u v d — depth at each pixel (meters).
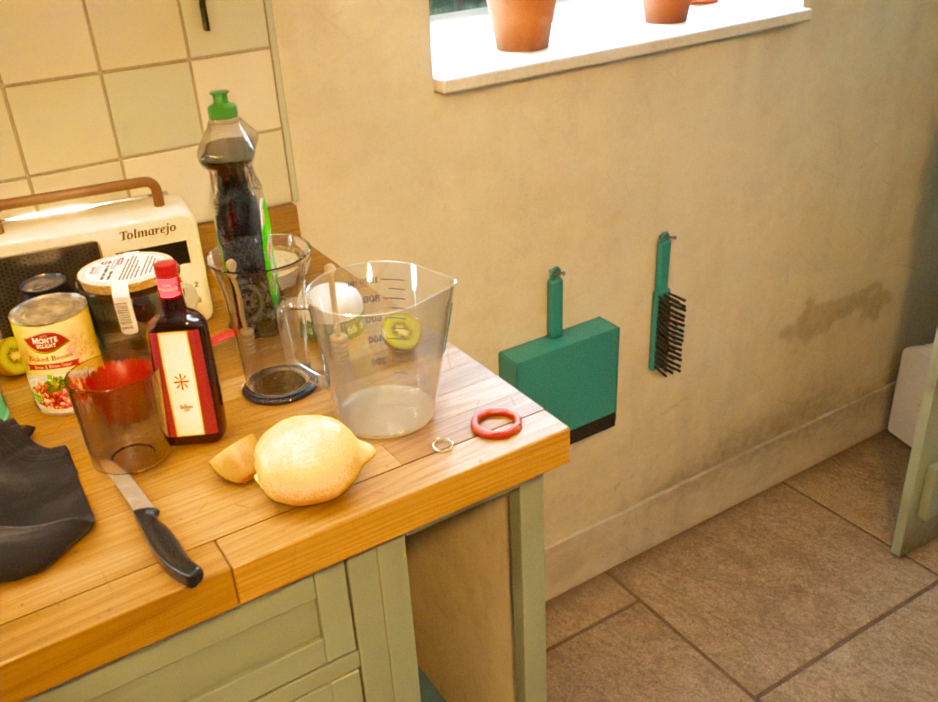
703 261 1.849
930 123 2.076
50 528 0.753
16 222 1.056
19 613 0.696
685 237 1.794
